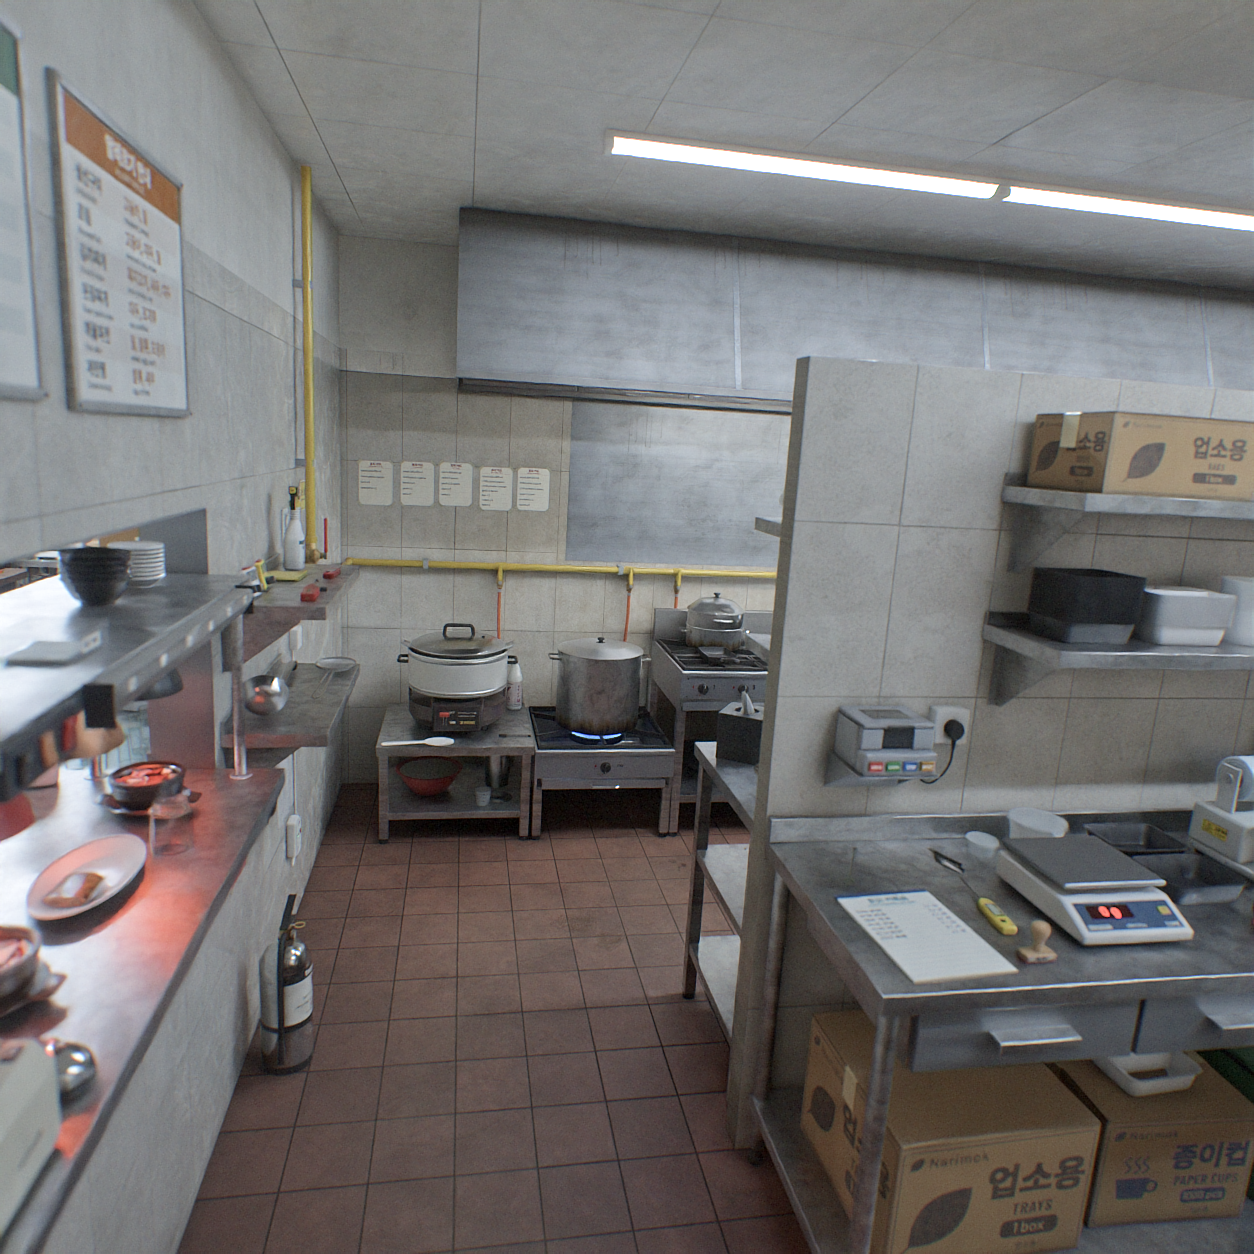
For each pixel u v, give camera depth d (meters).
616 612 4.450
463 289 3.231
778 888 2.036
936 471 1.949
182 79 1.741
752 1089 2.199
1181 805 2.255
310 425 2.965
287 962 2.339
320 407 3.481
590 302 3.317
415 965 2.917
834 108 2.146
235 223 2.158
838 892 1.828
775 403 4.263
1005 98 2.030
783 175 2.683
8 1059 0.922
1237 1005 1.642
